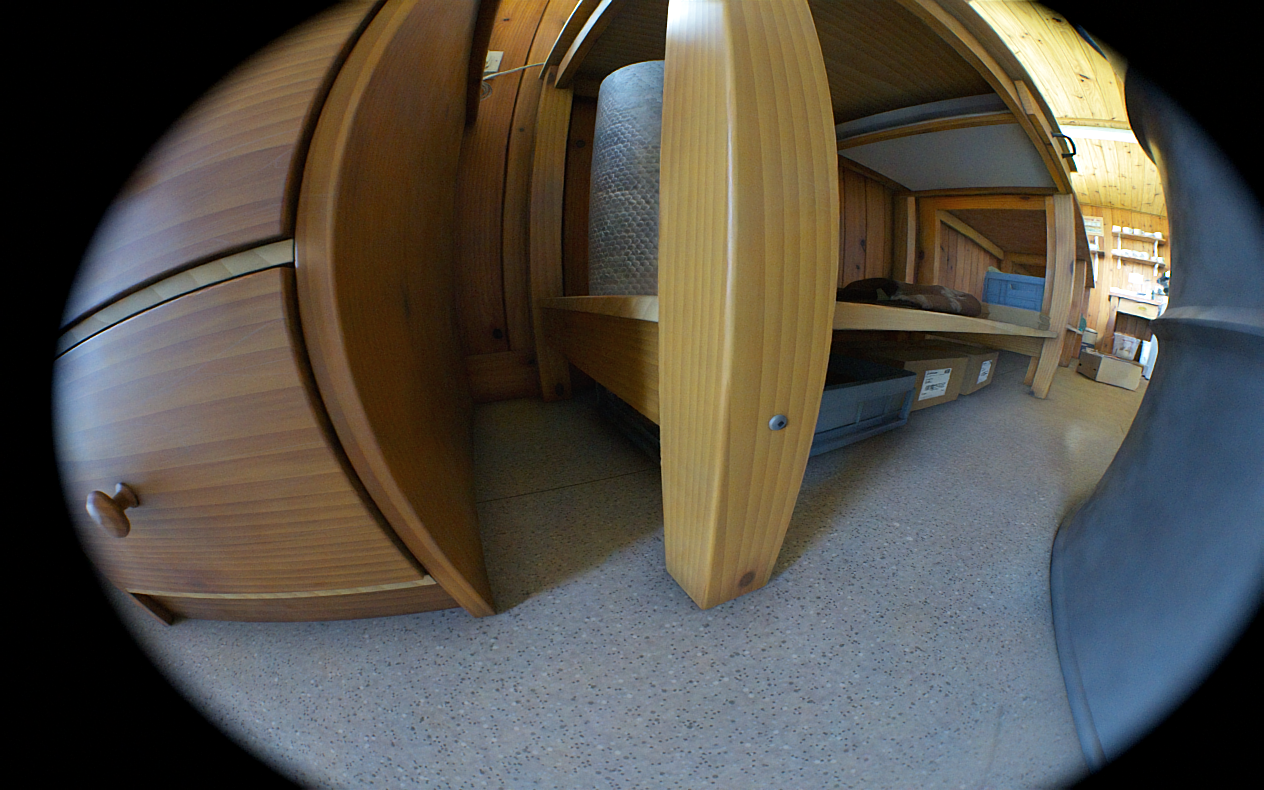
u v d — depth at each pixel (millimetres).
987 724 68
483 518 297
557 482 373
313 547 104
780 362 134
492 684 125
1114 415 581
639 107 300
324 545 108
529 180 475
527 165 477
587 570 243
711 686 140
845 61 282
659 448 414
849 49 239
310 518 102
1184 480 75
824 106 89
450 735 76
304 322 84
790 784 61
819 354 143
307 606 121
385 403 137
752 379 131
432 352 281
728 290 111
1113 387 956
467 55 150
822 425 424
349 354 100
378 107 62
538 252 521
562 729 100
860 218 903
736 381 128
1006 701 80
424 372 236
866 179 846
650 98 291
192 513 59
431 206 253
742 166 91
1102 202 1370
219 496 71
